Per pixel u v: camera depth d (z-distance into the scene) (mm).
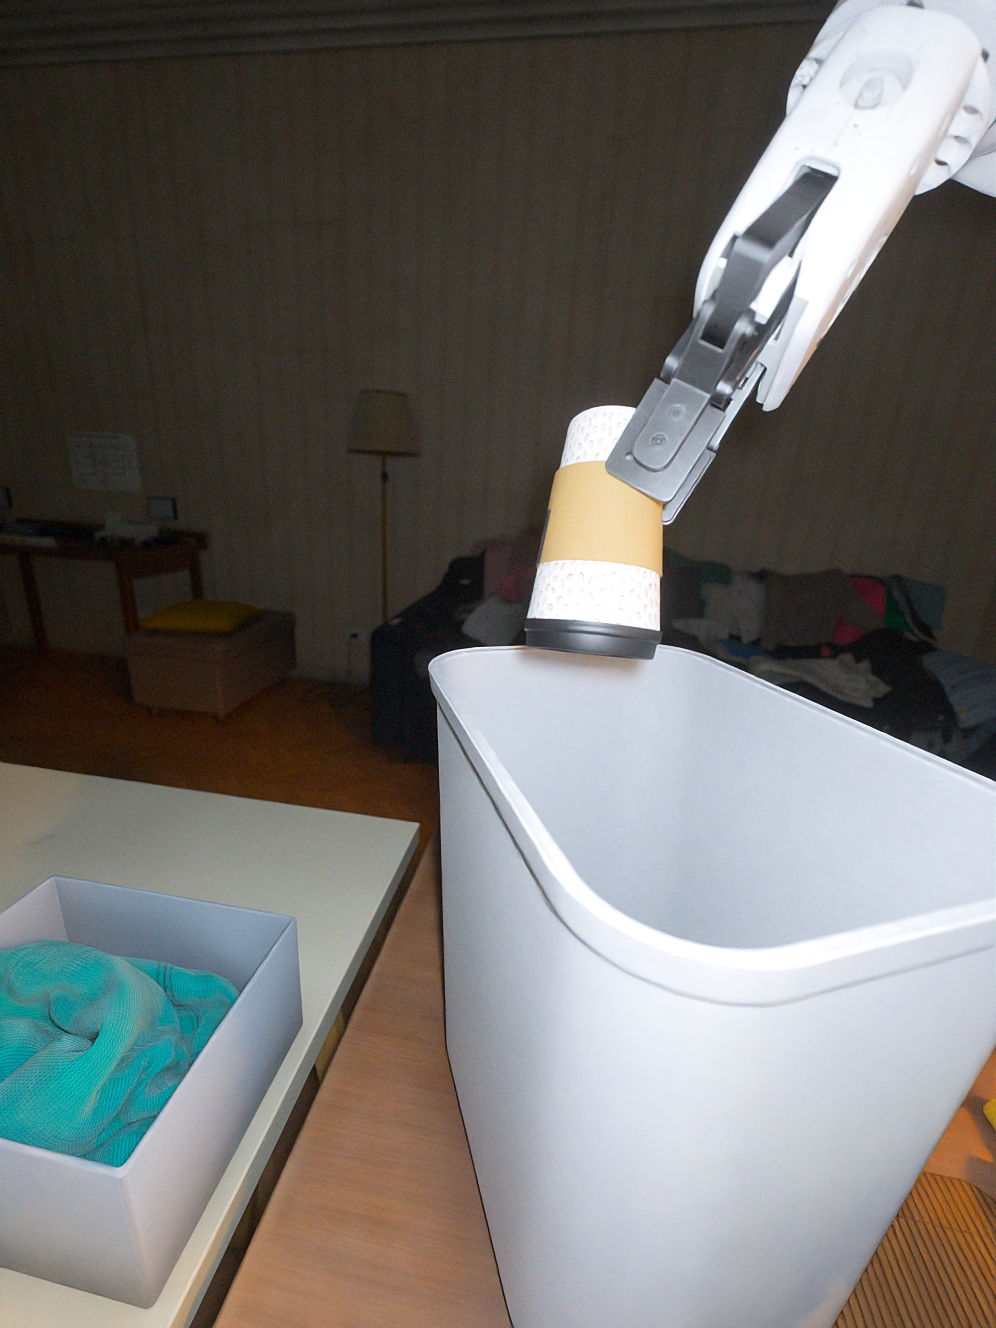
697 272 2398
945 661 2025
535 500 2783
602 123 2302
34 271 2857
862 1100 186
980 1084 426
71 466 3140
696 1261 193
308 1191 340
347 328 2692
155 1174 280
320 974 488
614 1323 213
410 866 1759
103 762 2262
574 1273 216
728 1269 202
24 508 3267
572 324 2532
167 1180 290
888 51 184
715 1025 151
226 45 2424
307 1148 362
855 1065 176
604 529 237
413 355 2680
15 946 412
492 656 402
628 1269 199
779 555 2673
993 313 2275
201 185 2614
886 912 278
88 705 2774
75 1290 295
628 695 442
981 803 237
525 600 2207
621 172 2340
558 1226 215
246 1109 365
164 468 3053
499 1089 268
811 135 189
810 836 320
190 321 2803
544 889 181
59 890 441
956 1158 377
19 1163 267
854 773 293
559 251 2458
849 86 195
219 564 3168
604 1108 178
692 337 205
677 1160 173
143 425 3002
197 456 3003
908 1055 184
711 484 2631
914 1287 311
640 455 223
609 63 2242
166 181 2634
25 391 3055
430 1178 350
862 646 2247
